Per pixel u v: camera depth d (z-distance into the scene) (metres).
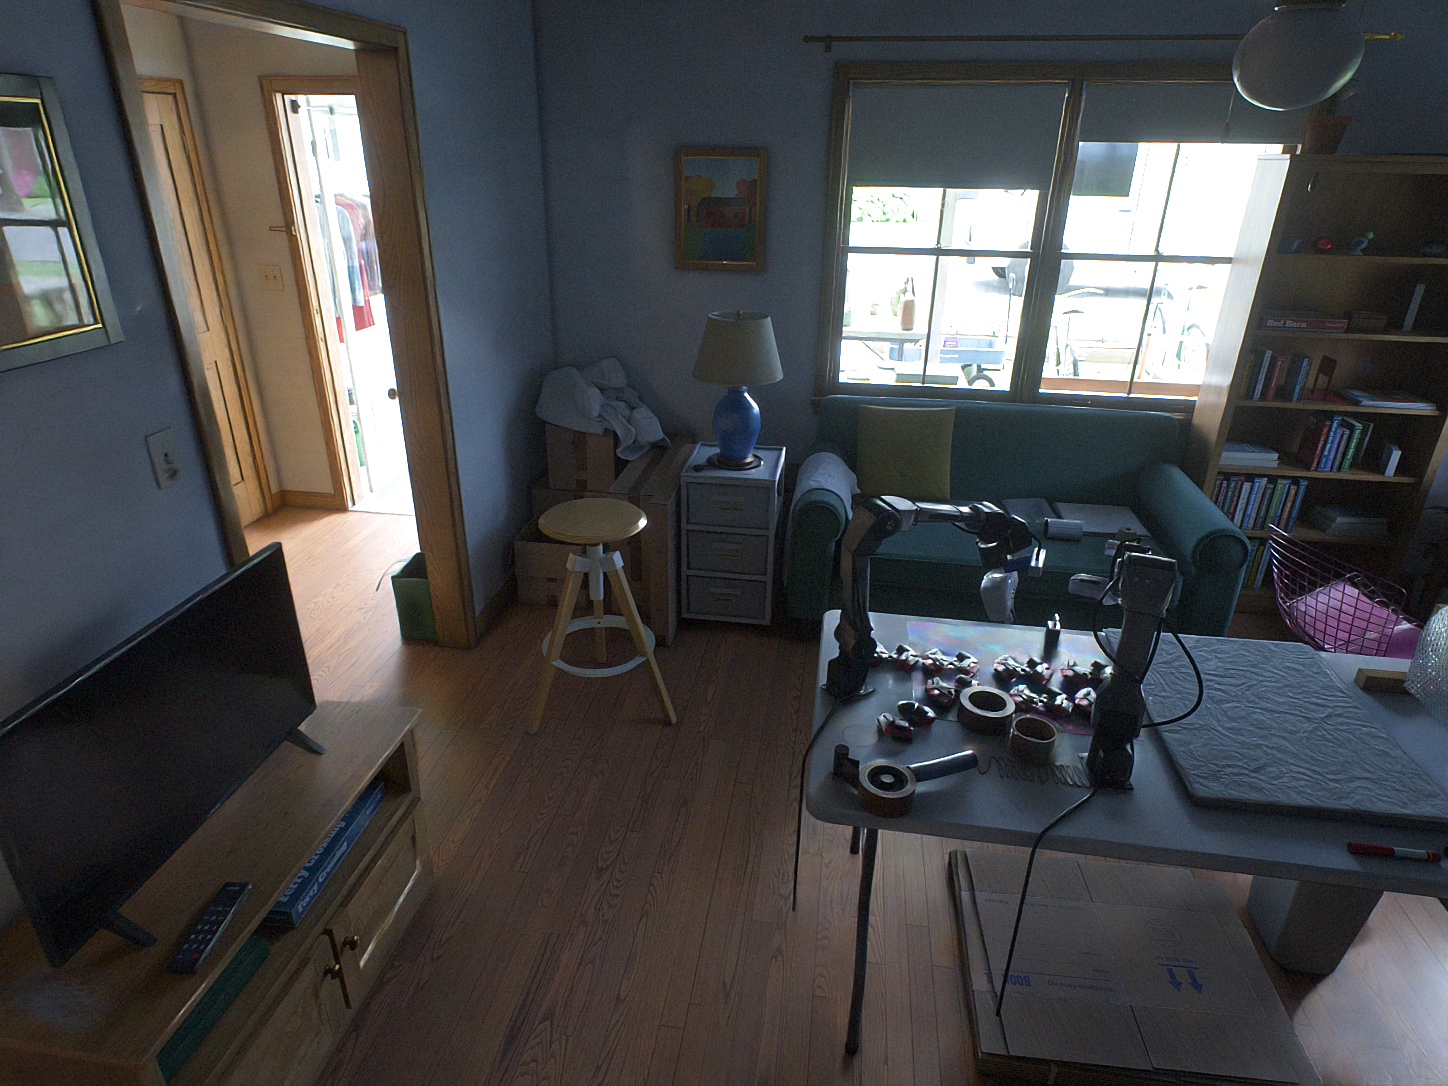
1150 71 3.306
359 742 2.006
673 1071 1.875
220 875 1.638
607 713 3.054
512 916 2.246
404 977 2.079
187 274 3.960
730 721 3.019
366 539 4.368
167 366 1.805
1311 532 3.659
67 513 1.597
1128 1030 1.904
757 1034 1.955
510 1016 1.989
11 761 1.284
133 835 1.526
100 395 1.648
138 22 3.586
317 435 4.558
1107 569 3.166
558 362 4.178
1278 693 1.875
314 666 3.306
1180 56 3.282
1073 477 3.746
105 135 1.615
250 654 1.798
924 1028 1.973
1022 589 3.218
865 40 3.355
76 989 1.415
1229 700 1.849
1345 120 3.056
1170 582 1.500
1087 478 3.738
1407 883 1.431
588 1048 1.920
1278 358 3.383
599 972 2.097
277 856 1.683
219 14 1.893
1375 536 3.623
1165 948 2.101
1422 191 3.280
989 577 1.904
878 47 3.428
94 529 1.658
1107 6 3.255
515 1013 1.996
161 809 1.586
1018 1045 1.871
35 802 1.329
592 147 3.753
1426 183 3.267
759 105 3.581
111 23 1.595
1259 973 2.049
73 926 1.415
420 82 2.728
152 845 1.571
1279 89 1.482
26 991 1.410
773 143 3.631
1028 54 3.357
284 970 1.703
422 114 2.755
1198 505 3.228
